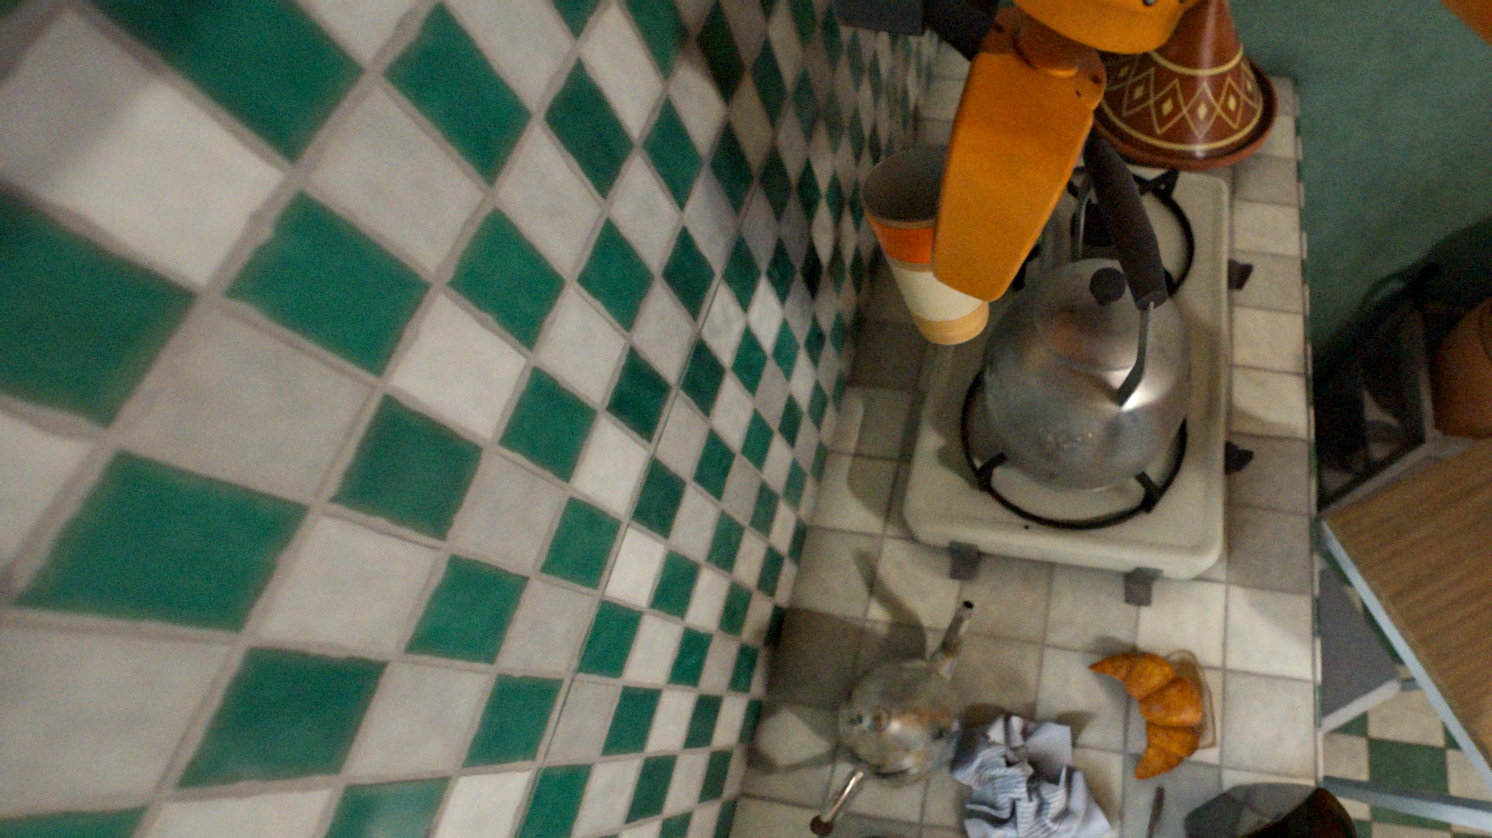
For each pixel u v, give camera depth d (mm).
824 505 666
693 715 463
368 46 189
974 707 597
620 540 350
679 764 451
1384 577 628
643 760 403
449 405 235
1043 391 449
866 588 636
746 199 433
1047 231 516
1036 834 526
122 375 147
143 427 152
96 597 148
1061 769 566
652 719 408
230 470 171
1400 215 1105
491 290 246
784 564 604
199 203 156
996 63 231
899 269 360
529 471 279
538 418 279
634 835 403
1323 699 1188
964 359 644
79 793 149
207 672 171
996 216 235
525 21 241
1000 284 264
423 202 213
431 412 228
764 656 585
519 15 238
